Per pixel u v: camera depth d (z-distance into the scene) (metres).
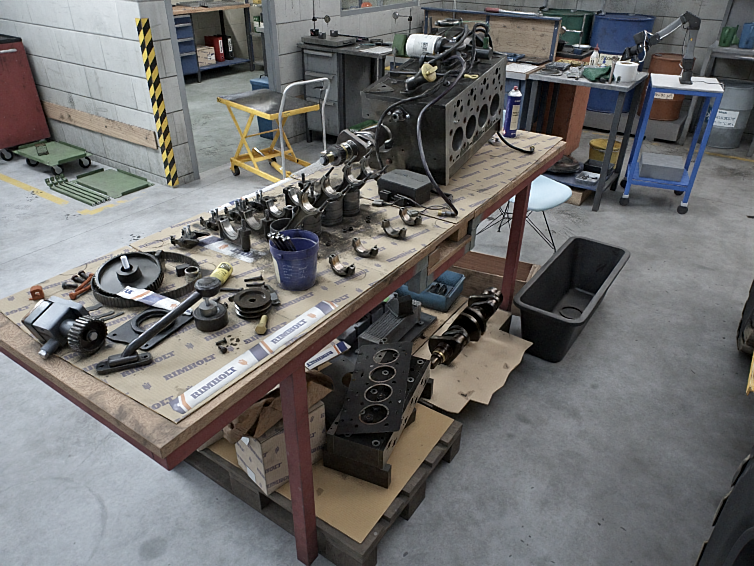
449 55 2.139
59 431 2.254
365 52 4.666
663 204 4.304
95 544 1.839
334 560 1.779
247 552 1.821
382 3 5.965
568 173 4.376
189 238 1.690
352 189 1.903
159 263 1.523
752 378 1.765
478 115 2.155
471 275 2.987
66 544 1.838
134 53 4.000
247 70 8.438
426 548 1.841
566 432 2.286
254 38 8.835
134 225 3.866
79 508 1.953
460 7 6.803
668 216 4.116
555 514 1.958
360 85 5.259
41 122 4.997
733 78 5.585
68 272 1.587
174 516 1.931
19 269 3.337
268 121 5.460
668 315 3.018
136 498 1.990
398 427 1.794
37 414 2.332
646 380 2.566
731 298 3.172
